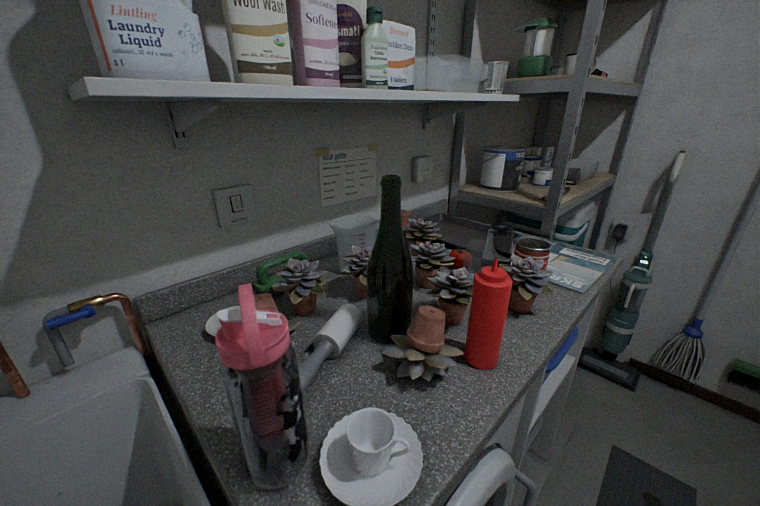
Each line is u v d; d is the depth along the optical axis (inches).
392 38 30.08
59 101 19.72
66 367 23.73
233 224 28.85
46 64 18.94
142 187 23.83
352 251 28.73
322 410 18.41
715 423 56.89
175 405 26.31
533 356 22.22
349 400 19.02
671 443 53.60
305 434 14.78
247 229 30.38
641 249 62.07
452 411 18.26
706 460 50.98
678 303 60.39
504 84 38.00
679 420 57.50
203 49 18.94
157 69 17.15
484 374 20.77
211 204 27.52
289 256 30.01
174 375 20.95
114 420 22.49
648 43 53.12
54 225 21.13
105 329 24.75
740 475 48.87
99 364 24.13
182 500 26.37
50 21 18.58
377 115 37.40
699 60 50.01
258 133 28.56
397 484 14.41
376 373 20.93
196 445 22.02
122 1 15.55
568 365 41.92
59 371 23.51
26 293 21.12
